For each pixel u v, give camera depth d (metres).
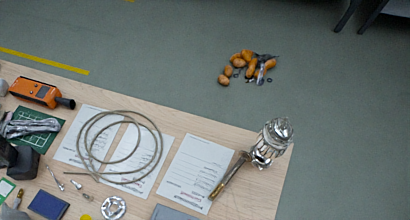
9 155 0.526
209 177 0.563
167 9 2.100
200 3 2.099
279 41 1.889
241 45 1.901
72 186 0.579
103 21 2.101
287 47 1.863
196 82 1.804
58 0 2.240
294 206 1.436
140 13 2.105
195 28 1.998
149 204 0.551
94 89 0.678
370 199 1.421
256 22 1.976
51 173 0.589
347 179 1.471
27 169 0.555
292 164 1.528
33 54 2.018
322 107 1.658
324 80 1.734
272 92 1.728
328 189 1.458
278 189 0.543
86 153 0.607
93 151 0.607
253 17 1.998
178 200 0.548
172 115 0.630
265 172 0.559
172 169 0.576
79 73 1.911
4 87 0.674
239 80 1.784
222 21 2.006
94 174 0.586
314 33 1.894
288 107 1.676
